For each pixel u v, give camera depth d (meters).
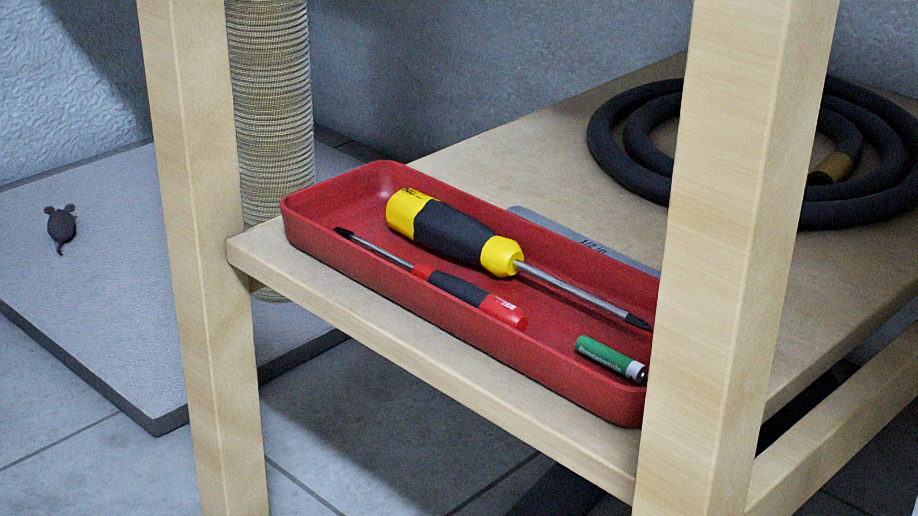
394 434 1.009
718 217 0.429
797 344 0.646
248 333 0.791
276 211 1.094
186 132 0.692
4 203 1.325
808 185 0.803
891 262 0.729
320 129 1.588
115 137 1.517
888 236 0.759
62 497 0.932
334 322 0.684
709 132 0.419
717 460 0.477
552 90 1.269
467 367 0.622
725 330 0.446
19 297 1.148
